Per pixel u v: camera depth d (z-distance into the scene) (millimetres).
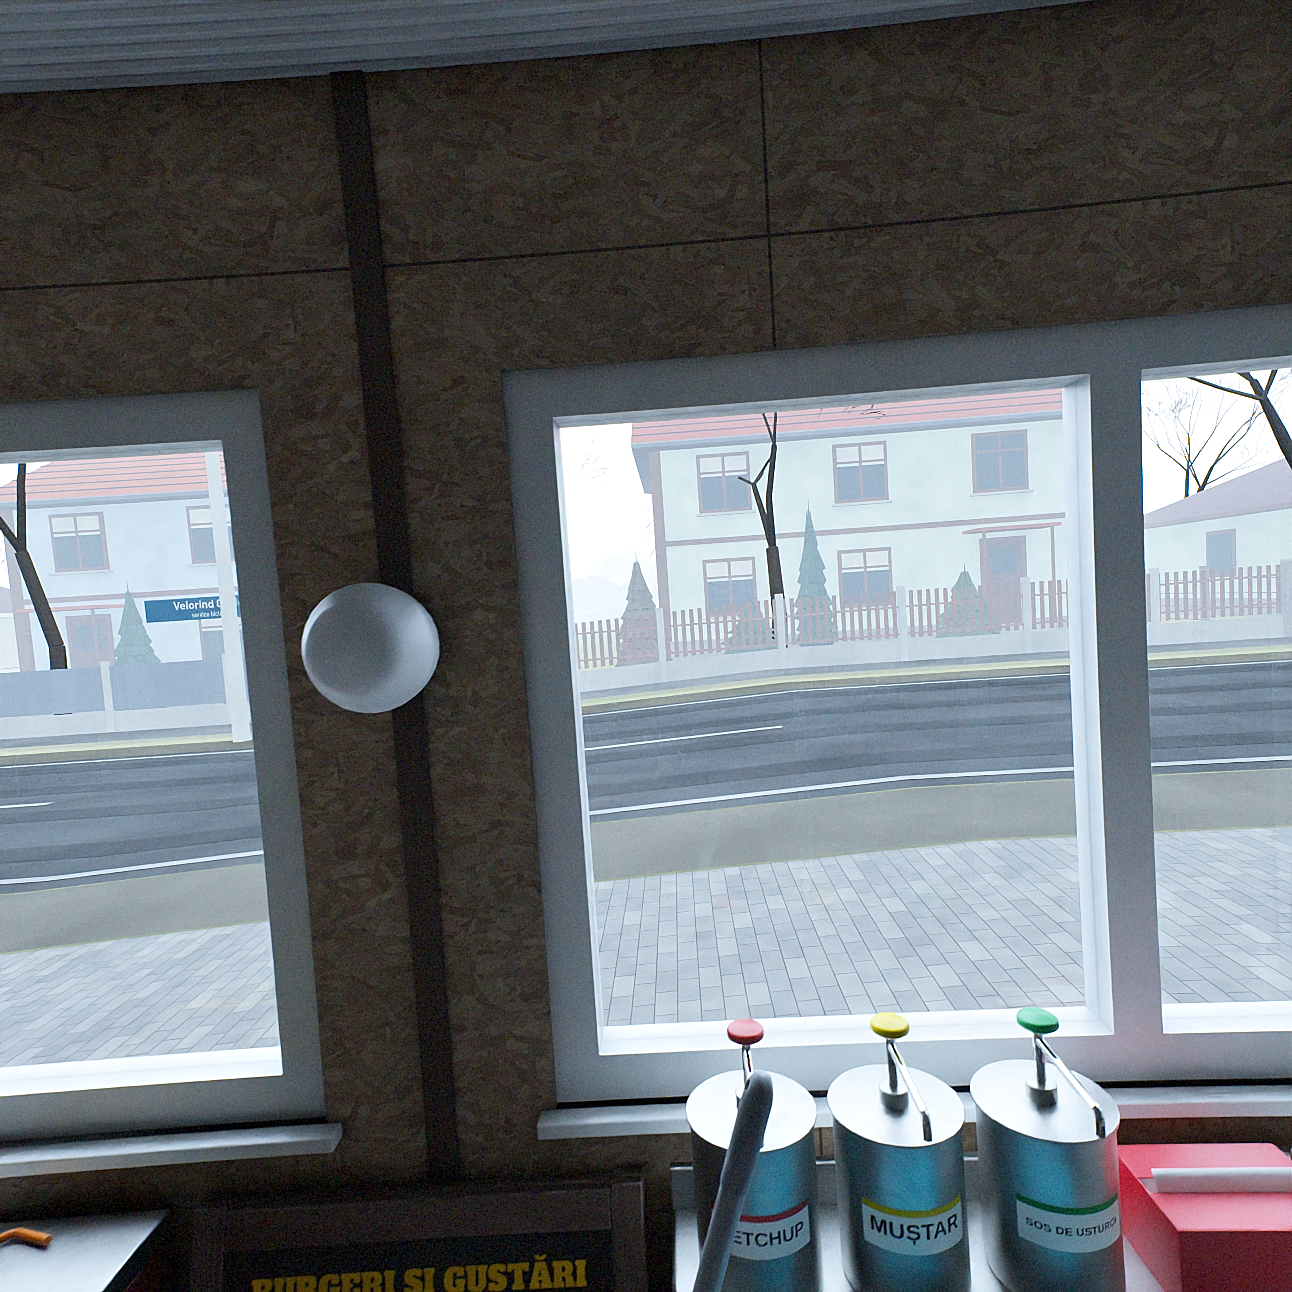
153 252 1020
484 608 1038
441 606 1039
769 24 962
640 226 1001
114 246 1021
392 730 1051
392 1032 1078
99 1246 1011
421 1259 1035
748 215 997
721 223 999
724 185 996
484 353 1017
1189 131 978
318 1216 1044
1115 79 976
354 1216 1042
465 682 1045
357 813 1060
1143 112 978
